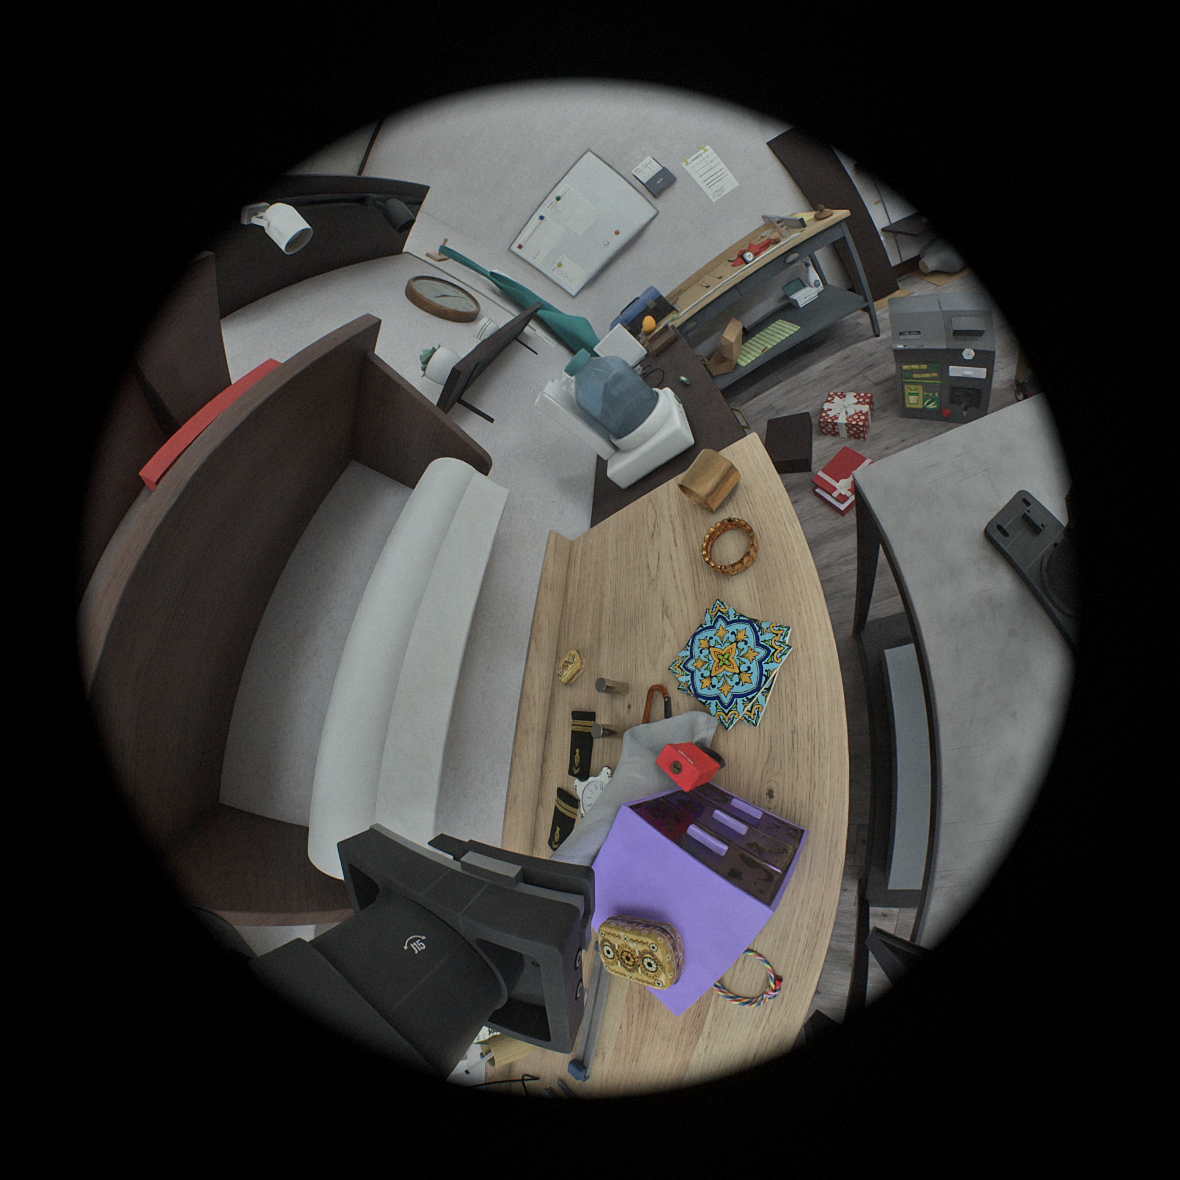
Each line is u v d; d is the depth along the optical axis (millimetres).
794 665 213
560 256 1056
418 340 513
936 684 114
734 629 266
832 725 165
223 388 179
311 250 220
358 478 372
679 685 301
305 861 131
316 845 126
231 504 124
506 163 488
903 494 172
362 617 229
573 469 776
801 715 191
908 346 373
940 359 300
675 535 401
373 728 194
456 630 281
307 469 234
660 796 184
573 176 582
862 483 214
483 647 456
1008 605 69
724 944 67
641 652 374
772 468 296
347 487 356
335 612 310
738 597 288
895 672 427
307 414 179
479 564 322
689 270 1041
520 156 456
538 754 442
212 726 129
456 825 322
